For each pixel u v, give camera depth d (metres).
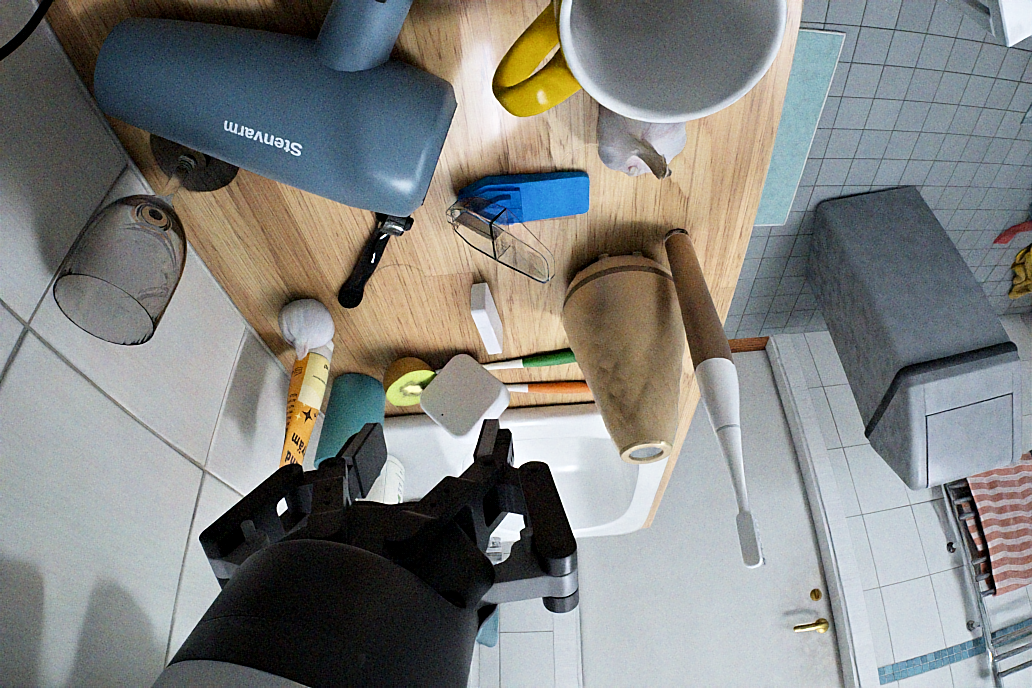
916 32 0.966
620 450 0.357
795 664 1.360
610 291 0.386
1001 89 1.037
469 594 0.145
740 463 0.291
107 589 0.272
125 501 0.306
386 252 0.418
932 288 1.143
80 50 0.252
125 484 0.309
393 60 0.255
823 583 1.491
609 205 0.381
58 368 0.262
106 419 0.299
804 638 1.401
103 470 0.290
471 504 0.188
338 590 0.114
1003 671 1.043
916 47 0.996
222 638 0.096
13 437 0.222
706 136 0.330
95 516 0.276
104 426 0.297
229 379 0.458
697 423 1.900
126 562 0.295
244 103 0.229
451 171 0.356
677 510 1.722
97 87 0.221
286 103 0.231
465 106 0.315
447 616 0.128
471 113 0.319
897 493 1.534
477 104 0.314
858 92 1.124
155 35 0.219
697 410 1.930
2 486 0.210
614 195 0.374
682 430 0.687
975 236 1.497
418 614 0.120
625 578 1.613
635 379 0.359
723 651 1.428
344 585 0.116
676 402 0.364
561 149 0.342
